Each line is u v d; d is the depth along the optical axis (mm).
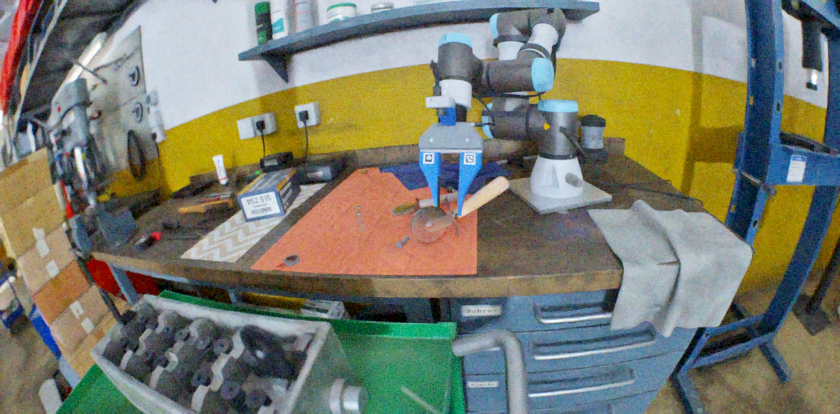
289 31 851
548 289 427
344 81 1000
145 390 175
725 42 740
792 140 514
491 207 646
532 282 424
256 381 260
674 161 994
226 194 943
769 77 461
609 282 414
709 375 879
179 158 1199
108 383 254
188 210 807
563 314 495
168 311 305
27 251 306
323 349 273
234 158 1171
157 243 621
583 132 869
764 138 537
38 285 340
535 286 427
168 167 1230
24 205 302
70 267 514
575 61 897
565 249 470
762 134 543
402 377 364
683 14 740
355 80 997
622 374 570
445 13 759
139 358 226
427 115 1033
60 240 478
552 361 555
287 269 481
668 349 528
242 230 650
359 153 1066
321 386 254
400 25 866
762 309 1066
